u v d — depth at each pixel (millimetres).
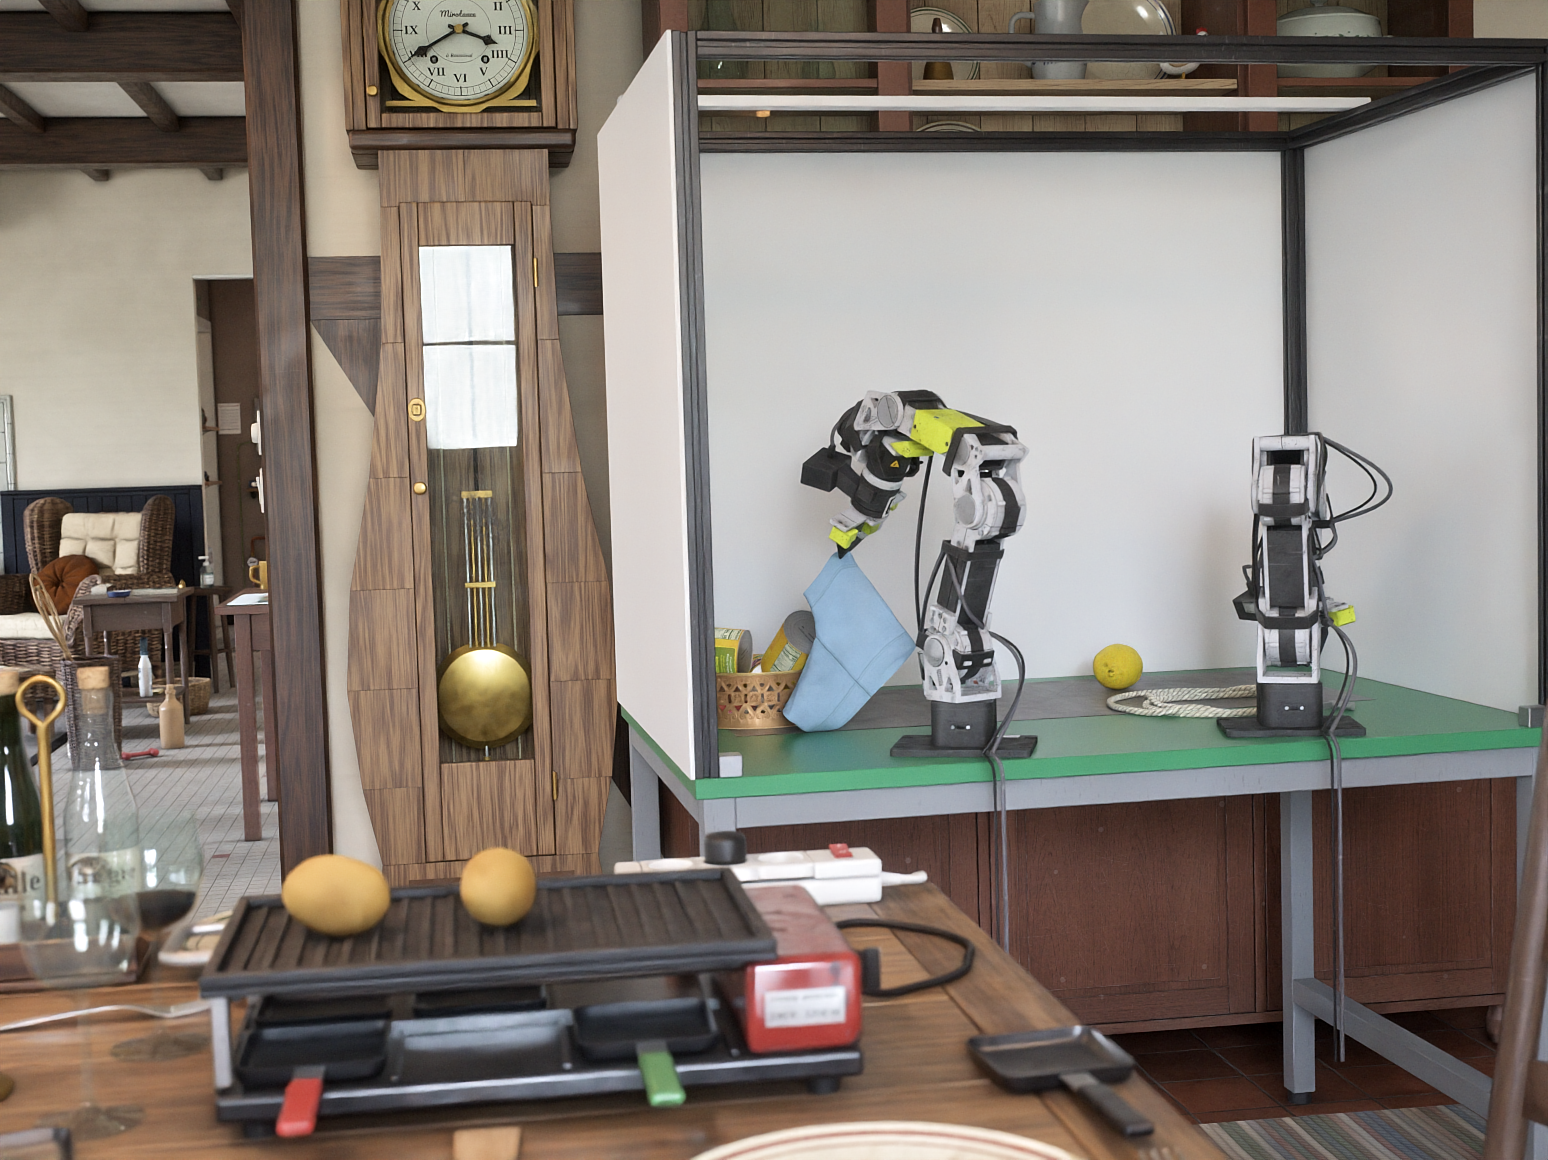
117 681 7502
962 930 1662
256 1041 1280
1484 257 2796
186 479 10244
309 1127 1103
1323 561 3318
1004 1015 1415
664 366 2489
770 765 2507
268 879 5461
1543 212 2606
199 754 7806
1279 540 2618
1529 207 2682
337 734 3815
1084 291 3297
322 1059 1252
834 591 2778
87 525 9791
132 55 6604
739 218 3180
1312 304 3319
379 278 3773
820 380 3221
